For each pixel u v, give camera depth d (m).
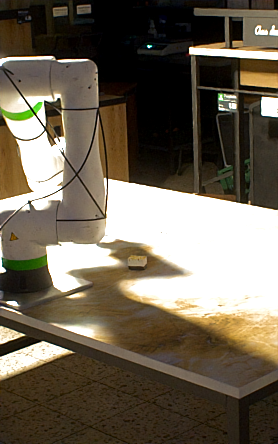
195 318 2.826
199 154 4.746
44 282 3.070
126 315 2.870
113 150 6.604
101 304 2.964
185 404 4.199
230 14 4.442
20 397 4.326
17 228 3.009
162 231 3.670
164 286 3.094
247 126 7.487
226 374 2.459
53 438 3.957
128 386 4.388
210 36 8.419
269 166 4.873
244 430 2.438
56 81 2.927
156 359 2.563
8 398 4.321
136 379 4.454
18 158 6.100
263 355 2.560
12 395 4.348
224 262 3.297
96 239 3.020
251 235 3.579
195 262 3.309
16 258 3.032
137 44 8.242
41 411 4.189
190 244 3.504
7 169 6.058
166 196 4.162
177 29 8.542
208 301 2.953
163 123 8.644
